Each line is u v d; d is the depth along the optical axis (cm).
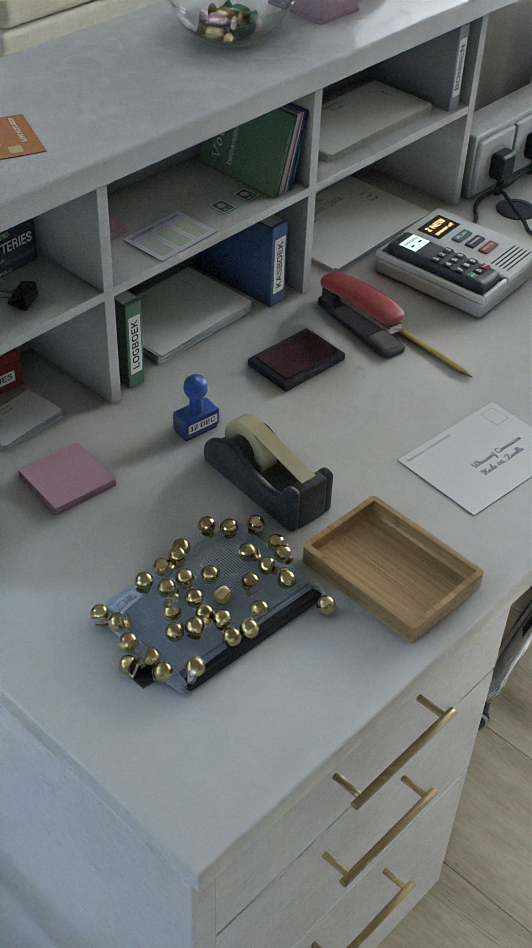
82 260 127.2
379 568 119.0
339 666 110.8
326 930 136.2
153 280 156.5
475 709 136.1
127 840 103.1
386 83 166.2
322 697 108.1
